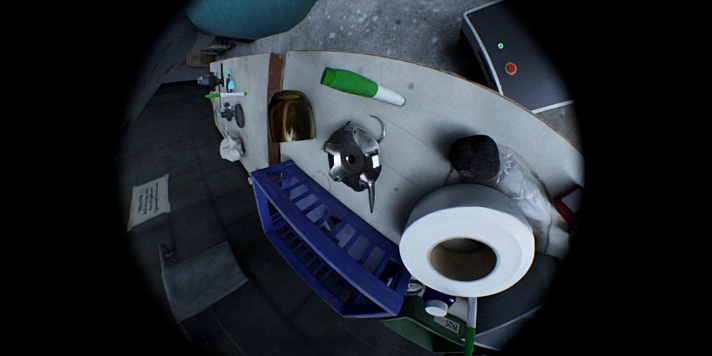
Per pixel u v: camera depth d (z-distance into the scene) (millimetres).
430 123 146
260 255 397
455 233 117
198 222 392
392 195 209
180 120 973
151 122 788
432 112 141
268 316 263
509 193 112
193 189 490
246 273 336
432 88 131
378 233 245
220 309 226
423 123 151
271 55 271
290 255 374
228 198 531
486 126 112
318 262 439
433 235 133
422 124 152
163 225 310
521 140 92
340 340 257
